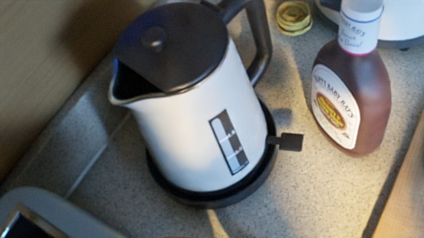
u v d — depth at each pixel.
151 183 0.598
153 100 0.413
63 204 0.380
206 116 0.449
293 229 0.568
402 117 0.643
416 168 0.588
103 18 0.545
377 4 0.422
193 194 0.567
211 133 0.472
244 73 0.493
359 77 0.483
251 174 0.577
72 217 0.374
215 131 0.472
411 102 0.655
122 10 0.571
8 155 0.487
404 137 0.628
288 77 0.677
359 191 0.591
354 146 0.572
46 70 0.493
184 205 0.581
